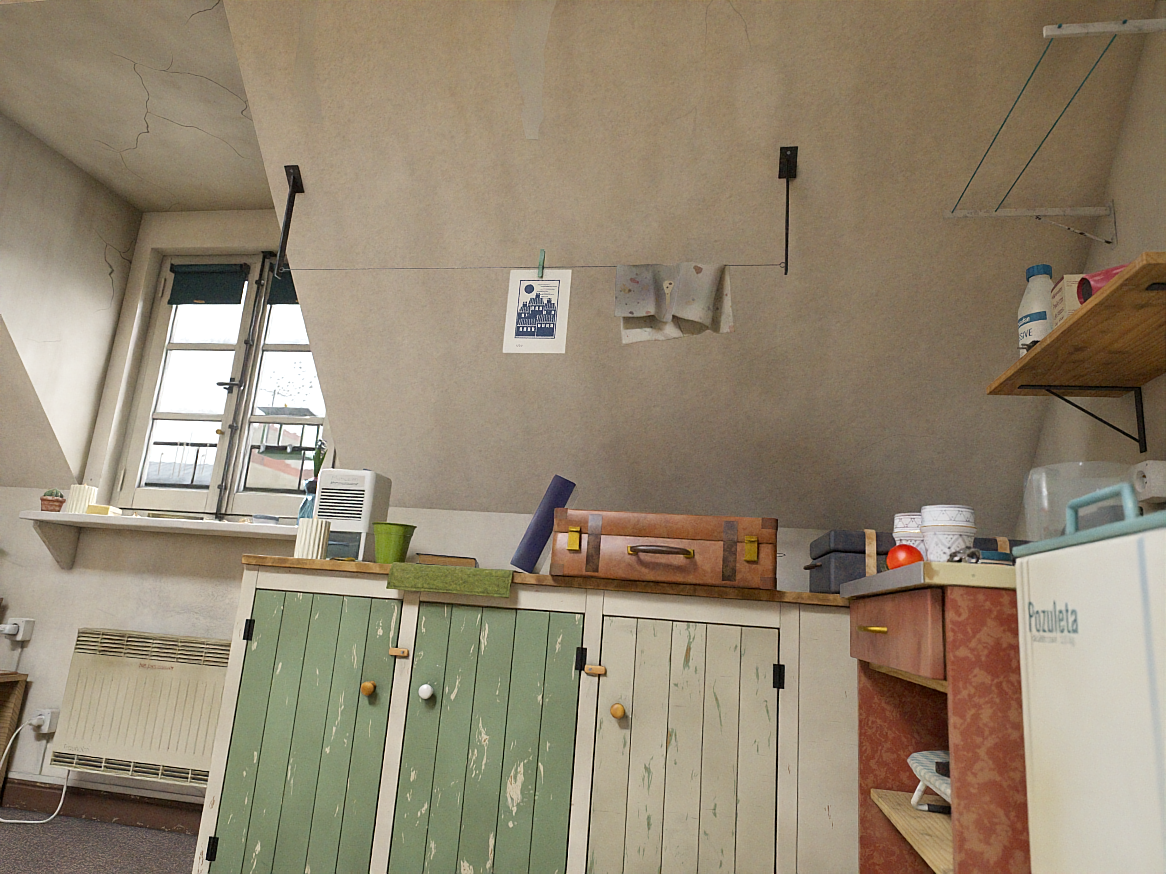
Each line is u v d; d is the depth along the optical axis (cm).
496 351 210.8
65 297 257.7
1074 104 158.6
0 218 233.8
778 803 153.5
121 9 187.0
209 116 227.3
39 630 256.6
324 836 167.5
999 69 157.9
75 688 235.1
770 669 159.7
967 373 190.3
